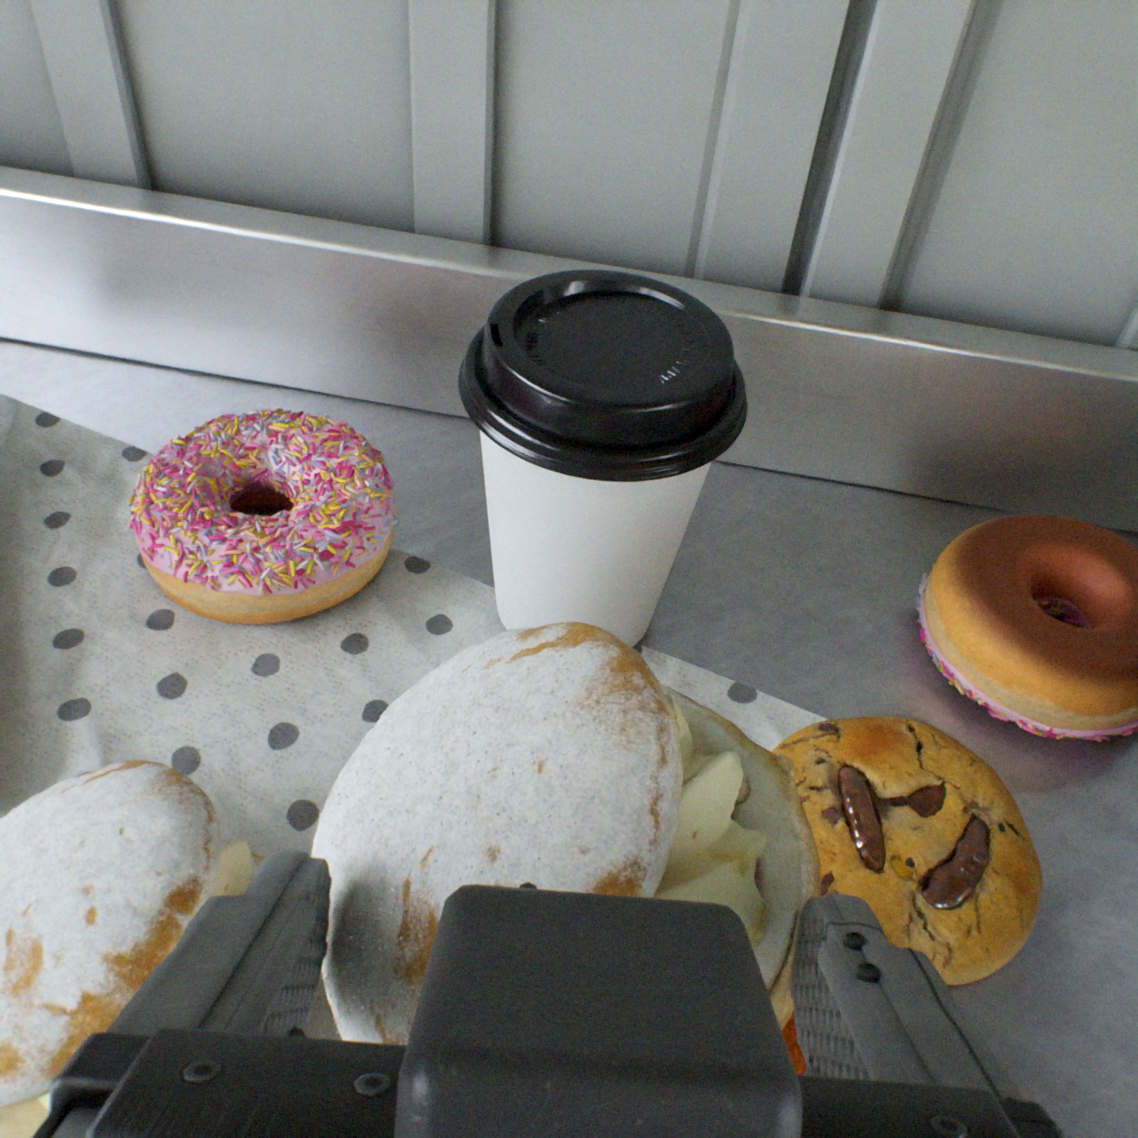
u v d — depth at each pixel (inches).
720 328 14.41
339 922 8.46
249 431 17.36
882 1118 4.80
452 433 20.04
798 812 9.13
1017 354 17.65
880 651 17.35
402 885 7.95
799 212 17.91
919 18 15.32
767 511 19.31
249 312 19.42
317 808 14.64
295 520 16.18
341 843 8.80
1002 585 16.42
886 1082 5.08
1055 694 15.58
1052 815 15.55
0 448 18.79
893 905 13.68
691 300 14.84
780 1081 3.49
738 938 4.44
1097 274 17.77
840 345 17.96
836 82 16.62
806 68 16.31
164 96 18.26
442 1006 3.73
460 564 17.88
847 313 18.04
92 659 15.97
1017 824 14.83
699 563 18.33
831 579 18.32
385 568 17.62
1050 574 17.15
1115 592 16.75
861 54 16.20
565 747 7.78
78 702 15.46
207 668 16.03
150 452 19.06
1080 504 19.38
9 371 20.21
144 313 19.81
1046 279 17.97
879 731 15.43
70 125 18.57
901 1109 4.87
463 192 18.25
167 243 18.70
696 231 18.42
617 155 17.70
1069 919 14.48
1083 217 17.17
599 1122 3.43
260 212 18.68
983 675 16.08
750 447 19.69
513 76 17.09
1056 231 17.39
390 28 16.89
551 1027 3.65
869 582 18.35
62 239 18.99
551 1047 3.53
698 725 9.62
